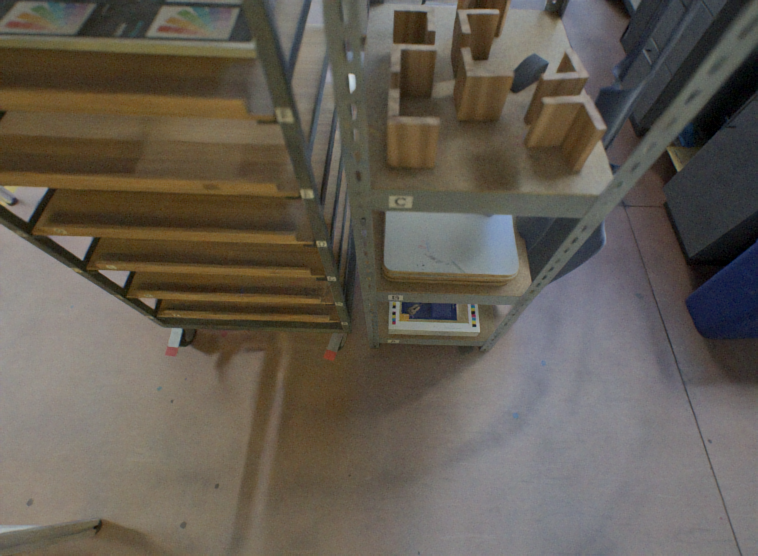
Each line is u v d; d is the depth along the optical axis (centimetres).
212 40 55.3
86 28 55.9
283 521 113.7
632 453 125.3
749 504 119.2
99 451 121.4
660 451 125.9
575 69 62.4
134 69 53.9
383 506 116.3
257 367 135.6
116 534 111.1
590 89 216.9
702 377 138.2
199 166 66.4
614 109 66.4
